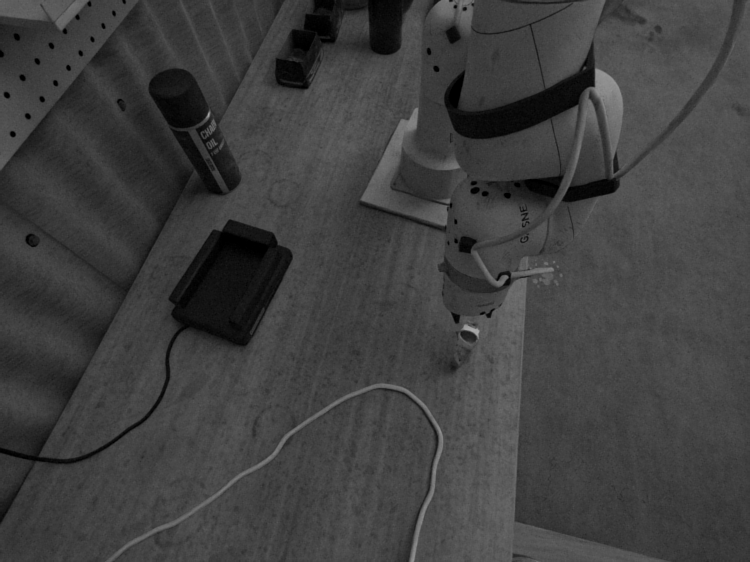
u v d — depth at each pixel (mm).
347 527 480
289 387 557
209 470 513
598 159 310
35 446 547
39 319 522
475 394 544
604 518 1238
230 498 498
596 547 876
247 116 801
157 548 477
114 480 511
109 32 499
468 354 570
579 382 1423
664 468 1294
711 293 1559
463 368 561
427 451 514
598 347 1477
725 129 1934
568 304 1557
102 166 562
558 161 307
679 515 1236
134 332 601
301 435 528
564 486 1279
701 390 1399
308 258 649
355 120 786
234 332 564
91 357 607
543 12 235
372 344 581
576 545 879
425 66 509
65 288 532
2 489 497
